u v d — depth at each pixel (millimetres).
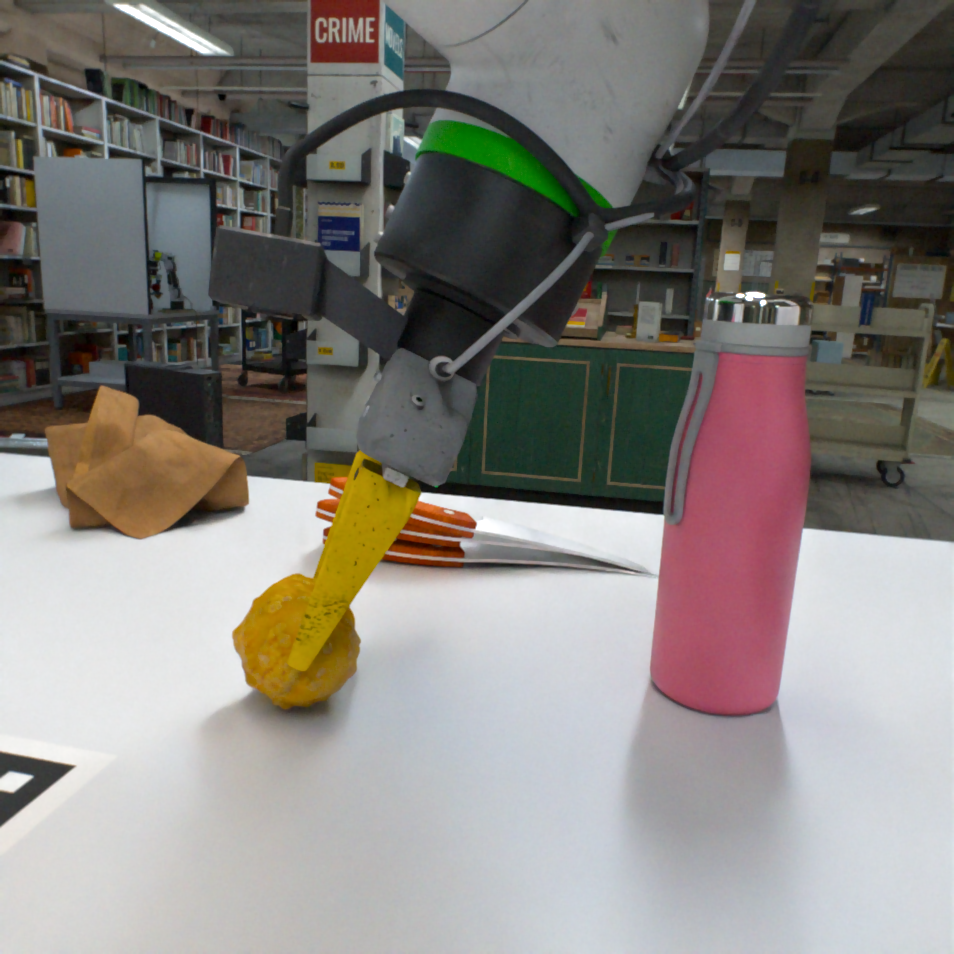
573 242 372
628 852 334
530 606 581
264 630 393
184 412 4739
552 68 350
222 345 9183
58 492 756
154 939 280
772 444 408
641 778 384
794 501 418
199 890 302
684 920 299
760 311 400
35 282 6381
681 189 367
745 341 406
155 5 5685
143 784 362
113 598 560
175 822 339
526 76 353
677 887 316
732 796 374
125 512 696
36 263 6345
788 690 477
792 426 412
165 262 6206
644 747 410
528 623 552
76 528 701
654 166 389
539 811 357
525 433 3934
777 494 412
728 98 8068
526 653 508
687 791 376
